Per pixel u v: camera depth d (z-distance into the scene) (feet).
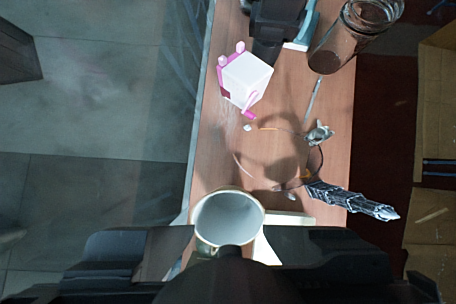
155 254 0.268
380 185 4.594
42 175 4.360
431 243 4.498
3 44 3.857
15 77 4.302
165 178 4.443
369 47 4.886
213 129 1.035
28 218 4.272
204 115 1.040
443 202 4.569
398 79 4.838
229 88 0.861
